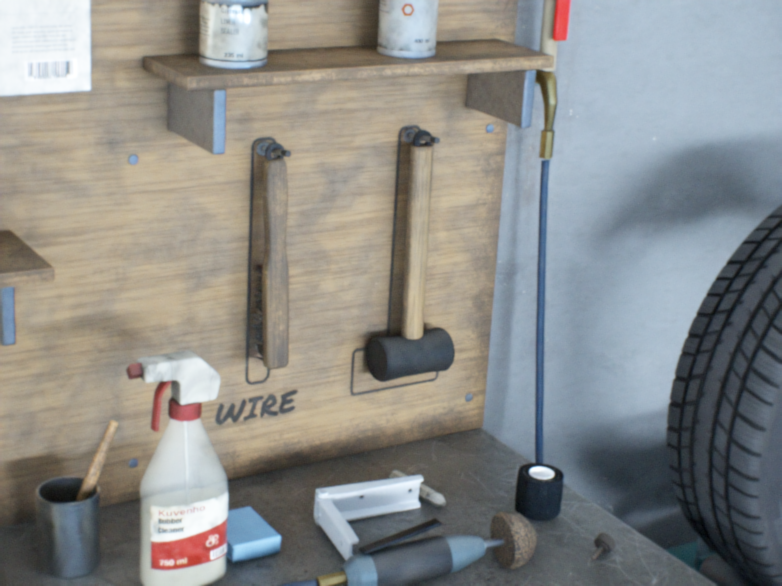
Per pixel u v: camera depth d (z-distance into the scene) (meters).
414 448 1.998
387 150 1.851
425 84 1.850
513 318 2.080
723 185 2.213
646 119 2.095
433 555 1.650
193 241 1.749
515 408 2.134
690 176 2.173
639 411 2.267
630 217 2.136
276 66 1.631
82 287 1.694
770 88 2.202
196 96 1.610
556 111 2.008
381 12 1.722
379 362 1.893
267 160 1.733
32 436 1.718
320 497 1.765
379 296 1.912
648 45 2.056
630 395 2.247
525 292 2.077
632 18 2.027
